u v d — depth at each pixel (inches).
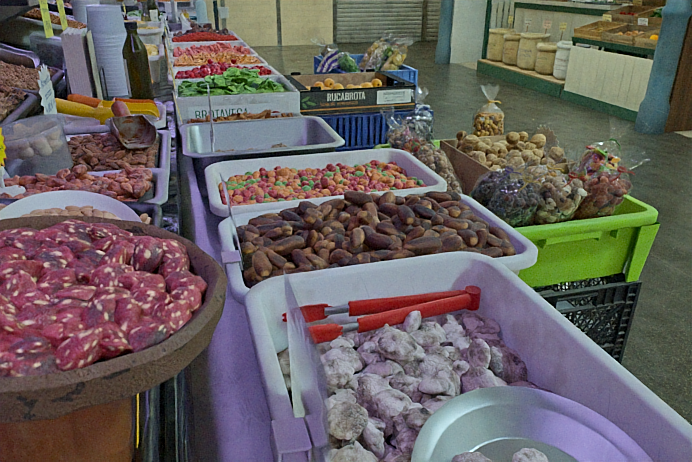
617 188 40.29
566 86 233.23
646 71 192.32
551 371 20.49
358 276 23.76
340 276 23.53
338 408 17.80
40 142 32.83
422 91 251.11
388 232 28.94
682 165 154.90
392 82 80.30
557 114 210.74
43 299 10.58
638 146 171.87
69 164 36.45
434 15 431.82
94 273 11.60
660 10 203.83
